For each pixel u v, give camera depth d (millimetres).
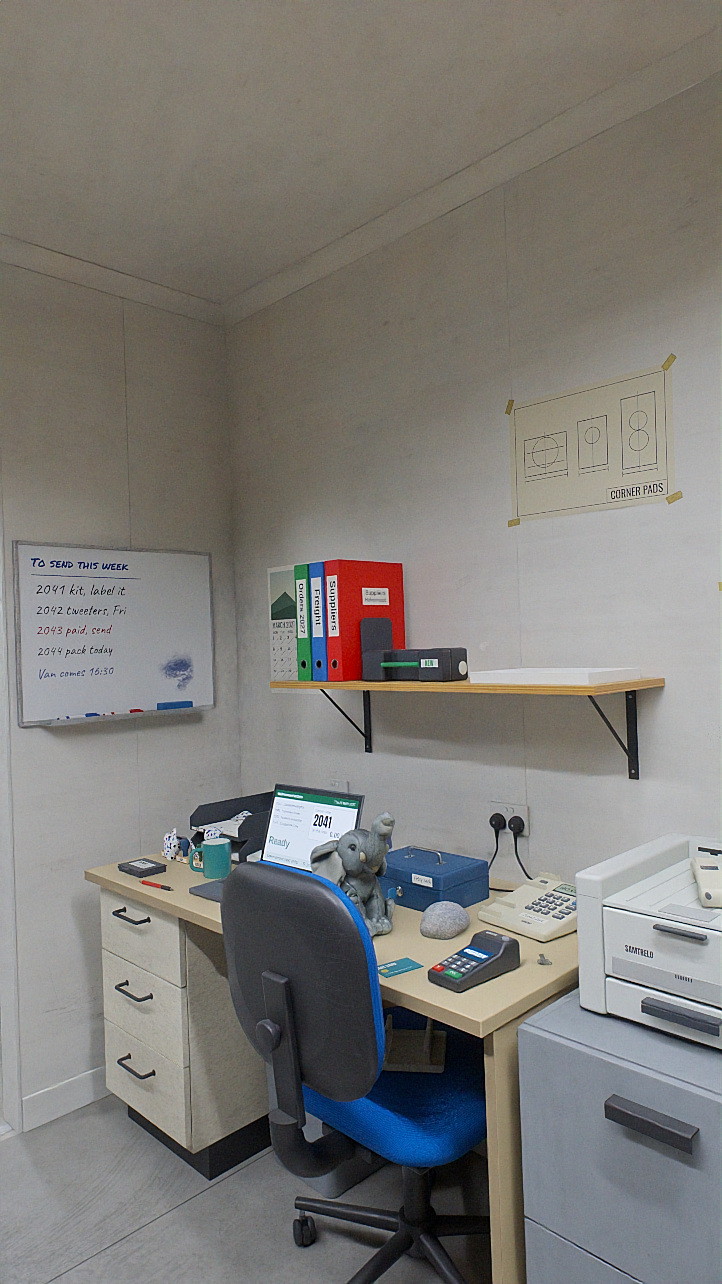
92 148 1920
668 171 1734
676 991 1246
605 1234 1220
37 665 2367
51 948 2382
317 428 2551
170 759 2679
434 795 2235
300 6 1516
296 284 2597
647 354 1775
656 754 1777
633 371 1798
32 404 2393
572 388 1906
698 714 1709
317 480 2556
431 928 1664
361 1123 1524
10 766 2312
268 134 1891
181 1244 1848
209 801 2781
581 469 1893
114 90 1725
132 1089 2208
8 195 2104
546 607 1969
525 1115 1319
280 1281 1730
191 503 2768
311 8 1521
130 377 2621
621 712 1834
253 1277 1744
